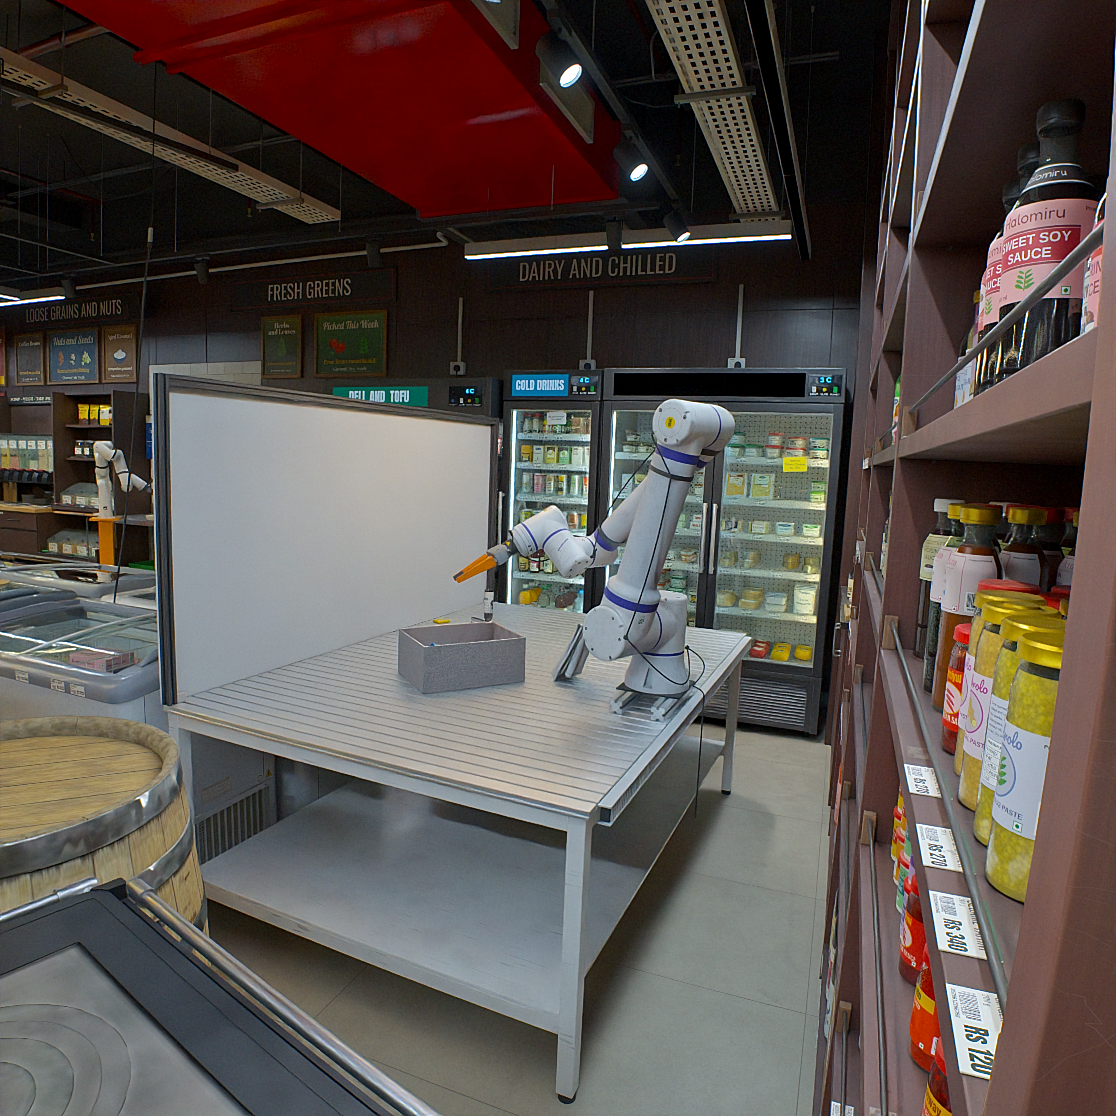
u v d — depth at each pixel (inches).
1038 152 23.50
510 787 63.99
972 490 39.63
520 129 127.51
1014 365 21.64
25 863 41.59
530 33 113.18
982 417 15.97
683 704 88.28
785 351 175.26
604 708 85.85
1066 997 7.84
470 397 173.91
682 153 179.01
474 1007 76.09
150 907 38.12
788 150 98.29
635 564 78.84
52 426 252.55
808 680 154.71
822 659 153.21
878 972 29.12
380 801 102.98
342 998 76.35
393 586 118.49
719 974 82.57
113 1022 29.16
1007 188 26.62
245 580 90.14
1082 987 7.77
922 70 38.24
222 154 122.46
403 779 67.82
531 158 140.13
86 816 44.70
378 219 208.87
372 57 104.39
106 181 232.96
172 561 78.89
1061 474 37.95
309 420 97.92
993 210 32.93
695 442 74.40
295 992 76.78
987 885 17.40
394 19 94.61
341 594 106.98
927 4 36.20
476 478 139.69
